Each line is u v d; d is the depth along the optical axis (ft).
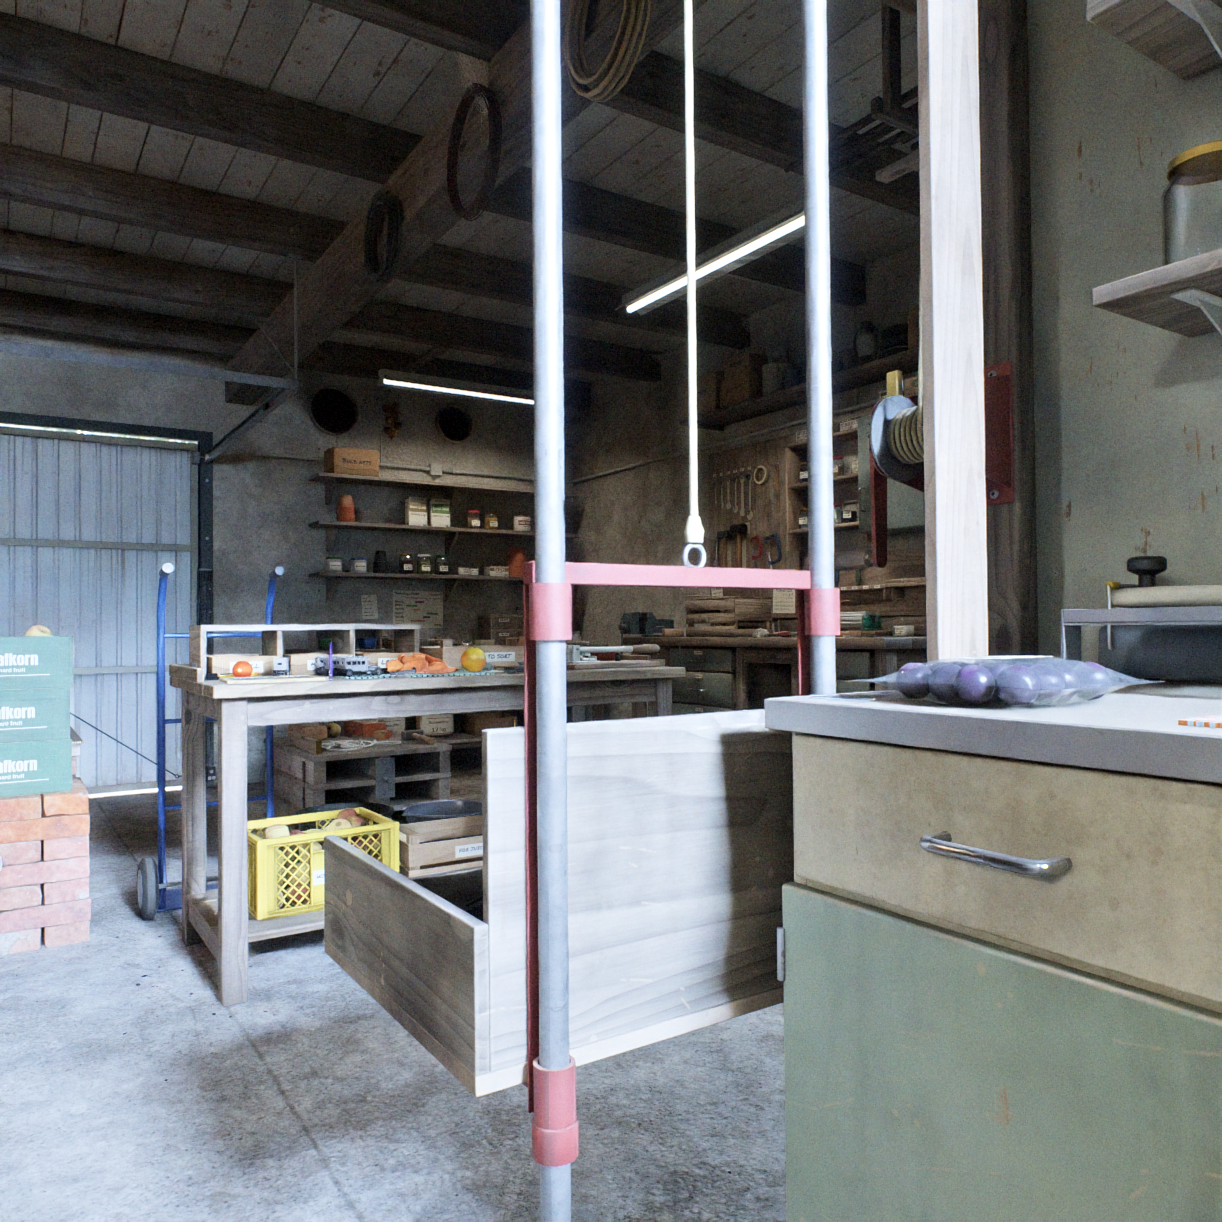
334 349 19.299
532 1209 4.950
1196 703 2.646
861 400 15.623
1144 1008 2.039
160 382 18.300
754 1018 7.339
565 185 12.396
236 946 7.715
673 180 12.509
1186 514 3.834
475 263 14.794
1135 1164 2.055
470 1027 2.716
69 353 11.675
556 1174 2.689
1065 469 4.267
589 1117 5.876
